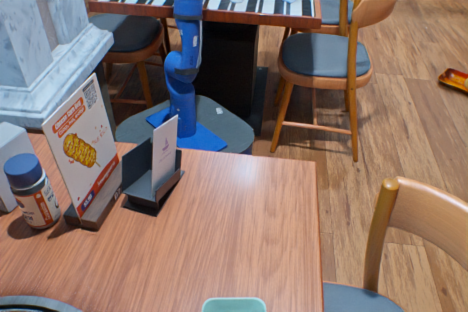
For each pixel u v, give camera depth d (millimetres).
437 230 741
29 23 1073
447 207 710
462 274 1489
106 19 2000
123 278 615
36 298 586
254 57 2016
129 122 1634
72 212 679
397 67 2660
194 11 1259
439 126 2179
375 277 916
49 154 822
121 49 1794
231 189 763
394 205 768
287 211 726
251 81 2049
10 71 1065
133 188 717
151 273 623
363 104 2318
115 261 637
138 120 1646
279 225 701
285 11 1419
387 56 2773
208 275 623
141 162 745
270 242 674
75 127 623
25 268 623
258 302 567
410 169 1913
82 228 684
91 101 656
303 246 670
